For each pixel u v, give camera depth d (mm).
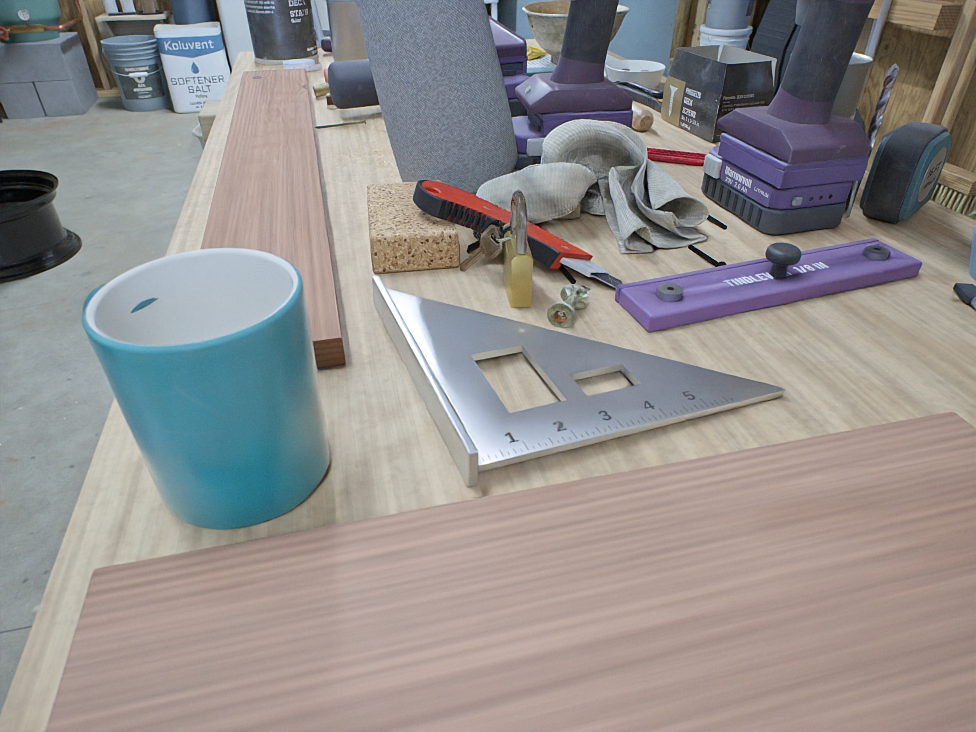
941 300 436
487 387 340
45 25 3576
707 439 324
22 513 1305
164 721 194
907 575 235
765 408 343
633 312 416
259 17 1046
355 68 780
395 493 294
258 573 237
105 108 3901
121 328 262
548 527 254
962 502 264
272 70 954
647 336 401
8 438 1488
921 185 515
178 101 3754
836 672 206
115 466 309
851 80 590
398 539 249
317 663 208
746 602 226
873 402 347
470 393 335
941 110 1958
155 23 3963
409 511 261
